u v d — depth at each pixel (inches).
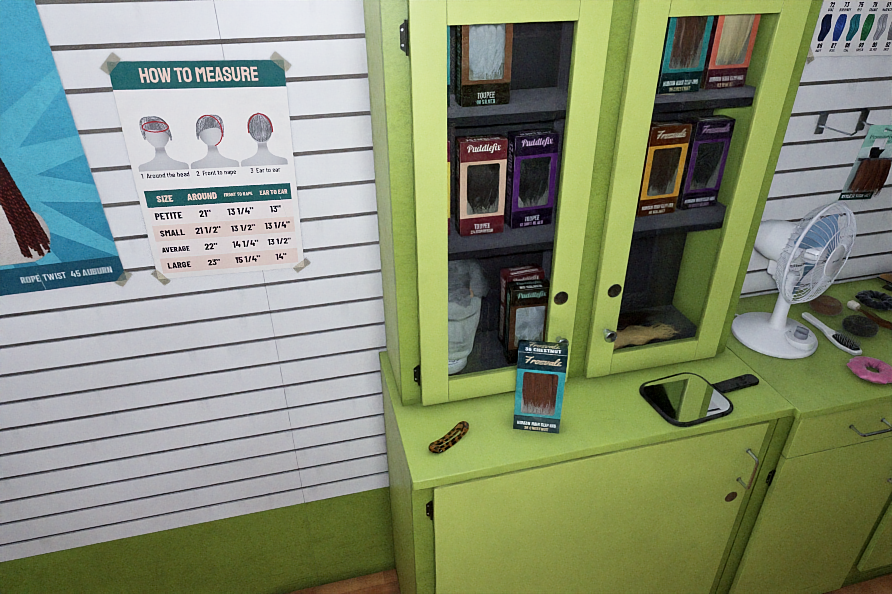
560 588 60.59
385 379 58.68
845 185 63.16
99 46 43.83
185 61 45.09
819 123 61.72
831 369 59.29
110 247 50.52
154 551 68.62
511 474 50.34
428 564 54.81
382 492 72.87
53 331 53.01
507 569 56.80
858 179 62.38
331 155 51.32
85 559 66.72
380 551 78.14
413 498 50.02
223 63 45.77
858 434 58.09
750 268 69.46
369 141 51.52
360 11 46.40
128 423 59.48
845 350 61.75
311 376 62.02
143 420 59.73
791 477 60.85
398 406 55.04
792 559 69.33
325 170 51.83
